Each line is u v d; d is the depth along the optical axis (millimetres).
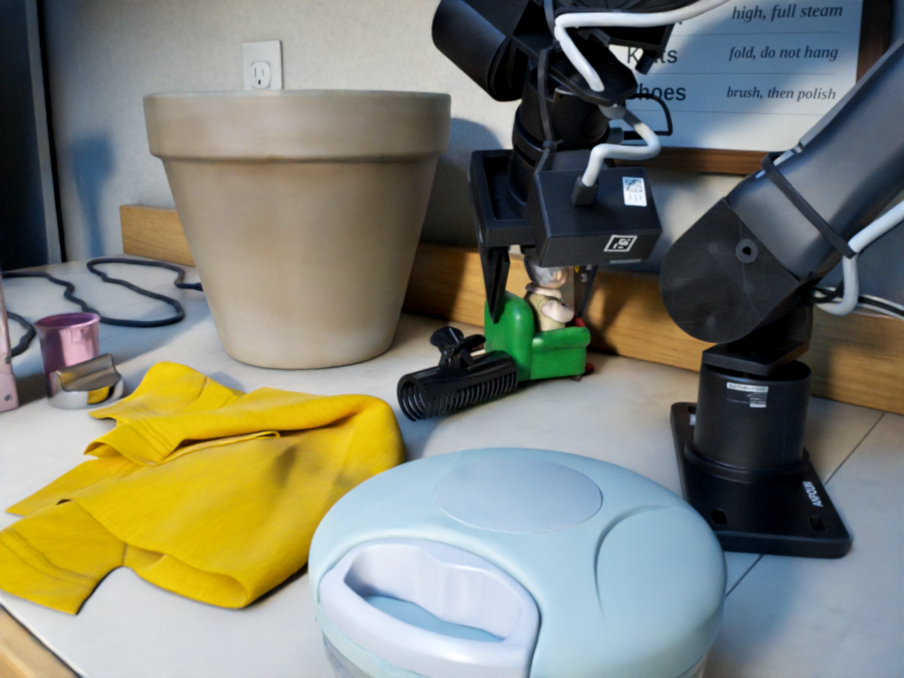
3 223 1445
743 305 433
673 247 453
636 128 502
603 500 247
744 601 357
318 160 582
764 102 610
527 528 230
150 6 1087
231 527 386
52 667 309
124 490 416
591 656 198
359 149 588
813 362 606
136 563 380
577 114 485
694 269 447
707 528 252
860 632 333
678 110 655
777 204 408
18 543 373
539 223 468
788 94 598
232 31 990
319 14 892
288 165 584
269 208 599
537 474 264
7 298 920
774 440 444
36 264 1390
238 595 356
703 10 444
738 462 451
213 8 1004
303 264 622
